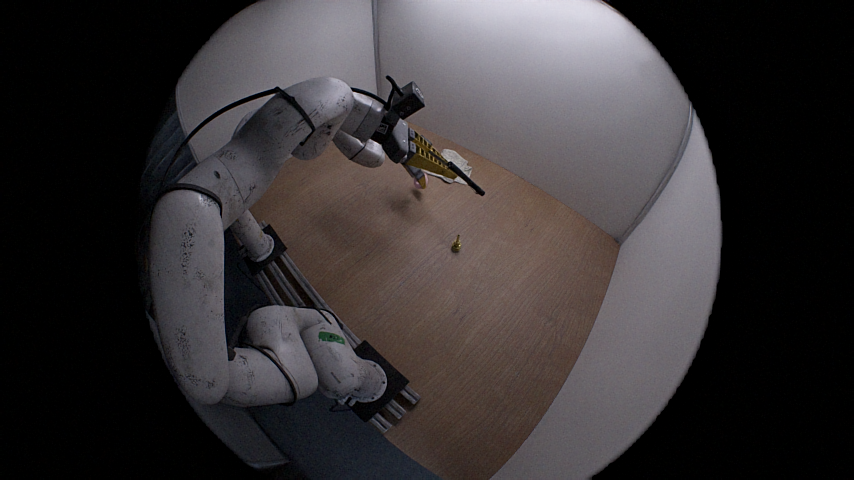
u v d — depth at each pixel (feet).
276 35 2.470
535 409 1.920
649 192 2.410
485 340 2.392
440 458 1.651
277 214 3.334
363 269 2.856
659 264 1.587
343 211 3.384
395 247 3.053
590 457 0.727
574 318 2.504
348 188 3.663
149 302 2.085
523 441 1.716
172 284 0.352
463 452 1.688
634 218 2.788
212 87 2.170
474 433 1.810
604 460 0.553
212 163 0.623
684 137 1.544
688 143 1.485
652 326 1.202
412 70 3.950
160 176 4.504
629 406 0.836
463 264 2.935
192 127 2.246
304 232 3.150
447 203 3.514
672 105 1.470
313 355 1.215
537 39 2.289
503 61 2.828
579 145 2.871
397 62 4.023
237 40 1.962
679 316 0.896
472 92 3.513
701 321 0.565
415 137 1.663
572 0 1.518
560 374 2.124
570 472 0.735
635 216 2.760
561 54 2.228
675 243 1.408
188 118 2.084
